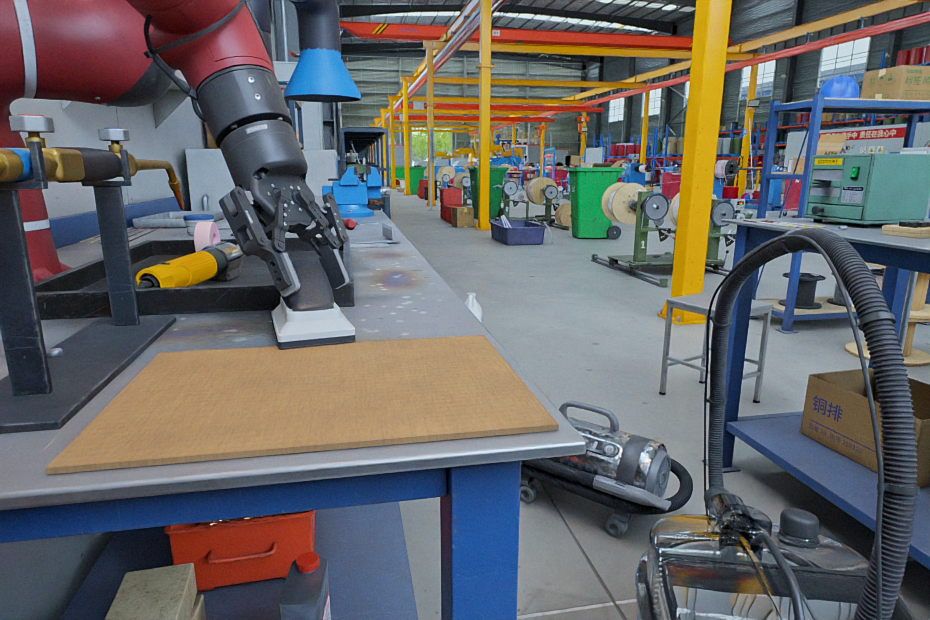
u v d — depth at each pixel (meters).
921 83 3.528
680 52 15.750
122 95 0.785
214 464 0.335
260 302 0.690
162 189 2.061
